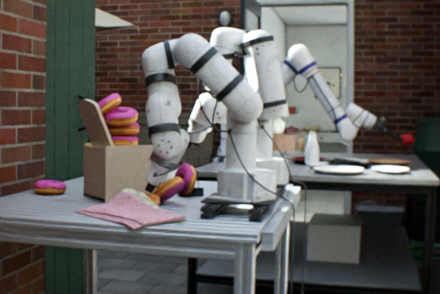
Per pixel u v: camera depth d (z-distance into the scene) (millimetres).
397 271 3526
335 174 3421
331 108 4053
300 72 4119
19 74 2258
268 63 1984
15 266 2247
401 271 3523
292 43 10871
